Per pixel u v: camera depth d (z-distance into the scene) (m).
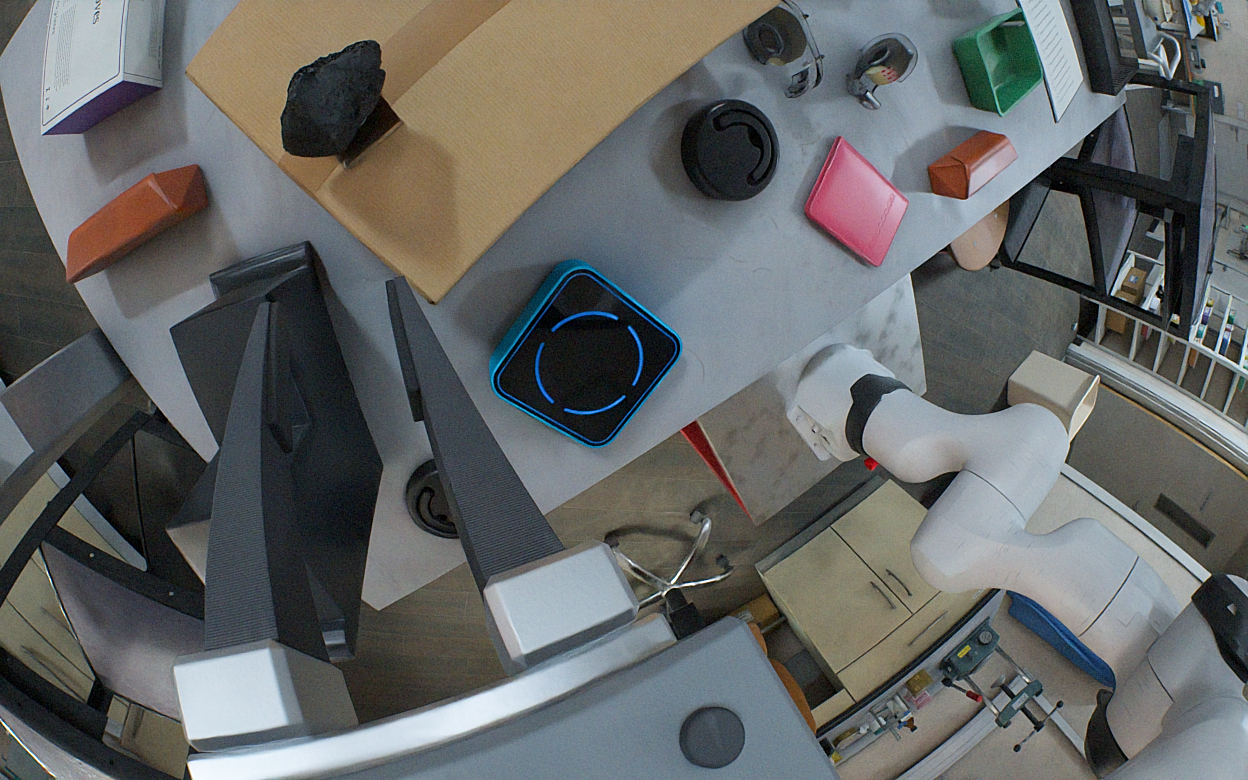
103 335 0.274
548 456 0.485
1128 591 0.234
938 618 1.315
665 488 1.631
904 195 0.485
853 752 1.513
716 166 0.385
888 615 1.463
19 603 0.389
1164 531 1.743
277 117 0.177
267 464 0.058
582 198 0.386
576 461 0.499
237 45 0.149
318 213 0.320
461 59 0.198
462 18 0.187
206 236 0.287
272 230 0.310
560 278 0.371
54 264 0.631
